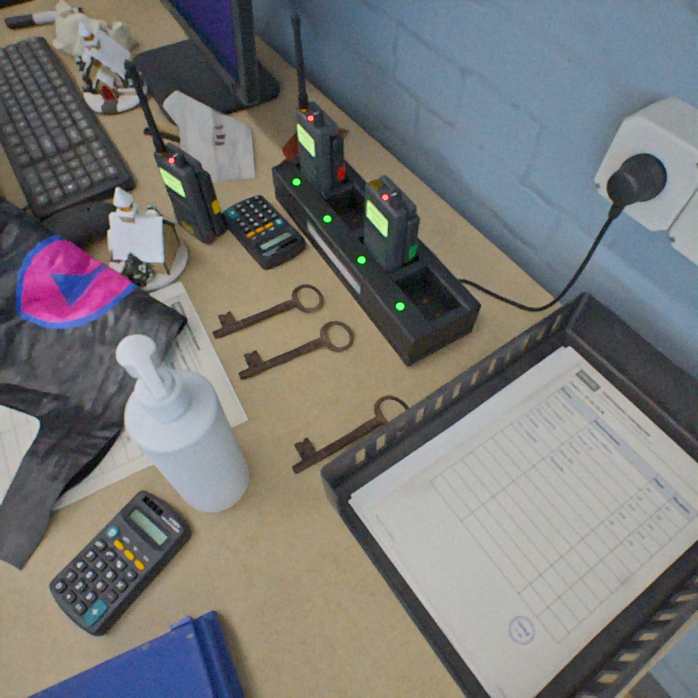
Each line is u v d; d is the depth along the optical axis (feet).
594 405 1.787
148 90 2.782
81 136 2.480
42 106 2.603
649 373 1.757
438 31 2.047
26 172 2.355
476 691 1.359
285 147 2.523
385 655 1.413
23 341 1.867
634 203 1.531
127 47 2.973
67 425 1.726
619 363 1.844
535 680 1.361
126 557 1.482
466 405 1.800
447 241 2.228
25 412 1.781
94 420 1.755
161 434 1.180
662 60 1.423
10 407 1.790
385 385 1.855
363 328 1.986
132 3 3.315
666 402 1.756
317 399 1.824
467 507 1.600
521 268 2.311
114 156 2.417
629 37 1.466
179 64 2.874
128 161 2.498
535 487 1.634
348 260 1.926
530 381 1.836
